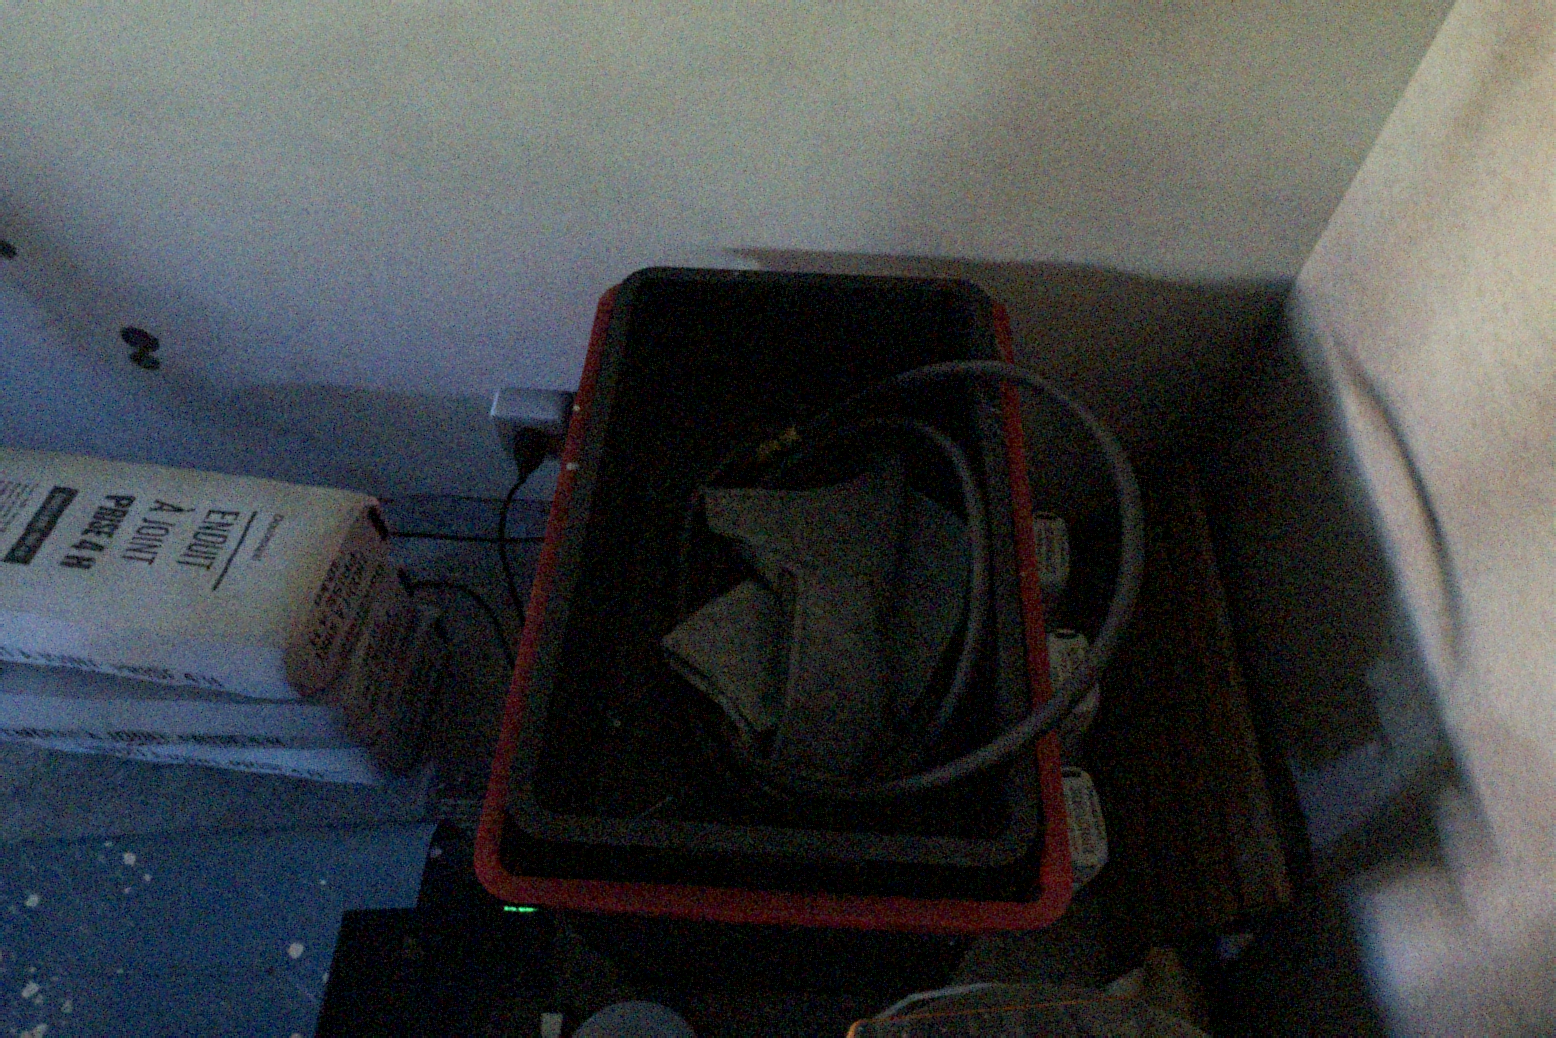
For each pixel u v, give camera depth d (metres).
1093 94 0.752
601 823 0.583
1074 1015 0.442
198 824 1.092
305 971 0.643
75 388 1.125
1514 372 0.603
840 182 0.831
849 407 0.869
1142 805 0.996
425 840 0.689
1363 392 0.769
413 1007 0.982
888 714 0.760
